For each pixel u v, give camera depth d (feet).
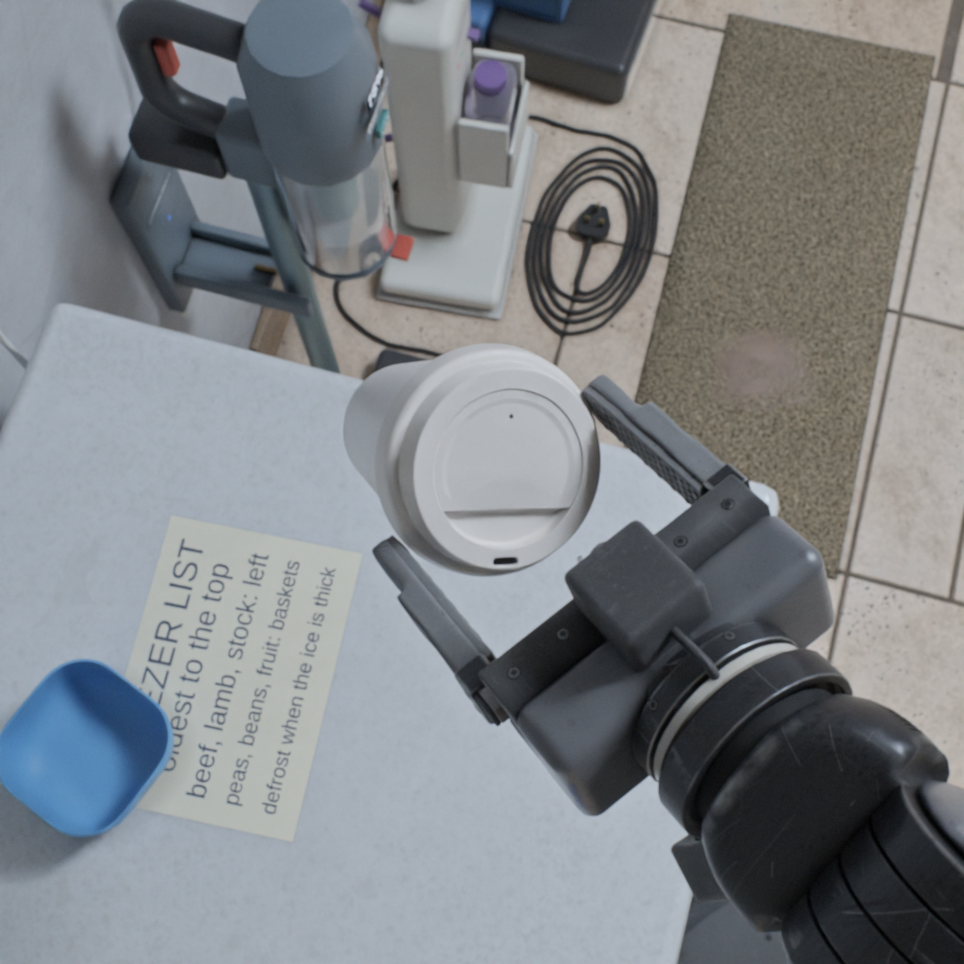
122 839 2.863
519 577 3.026
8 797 2.894
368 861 2.842
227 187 5.088
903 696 5.700
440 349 6.220
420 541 1.641
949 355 6.174
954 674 5.725
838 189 6.419
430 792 2.884
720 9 6.766
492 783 2.888
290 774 2.899
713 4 6.776
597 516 3.067
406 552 1.618
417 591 1.575
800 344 6.176
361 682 2.959
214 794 2.888
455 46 4.913
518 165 6.346
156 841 2.861
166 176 4.269
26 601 3.026
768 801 1.258
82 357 3.206
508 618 2.998
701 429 6.056
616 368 6.179
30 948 2.799
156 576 3.038
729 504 1.458
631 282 6.286
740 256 6.318
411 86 5.100
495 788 2.885
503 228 6.245
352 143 3.382
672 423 1.602
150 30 3.255
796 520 5.920
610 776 1.405
